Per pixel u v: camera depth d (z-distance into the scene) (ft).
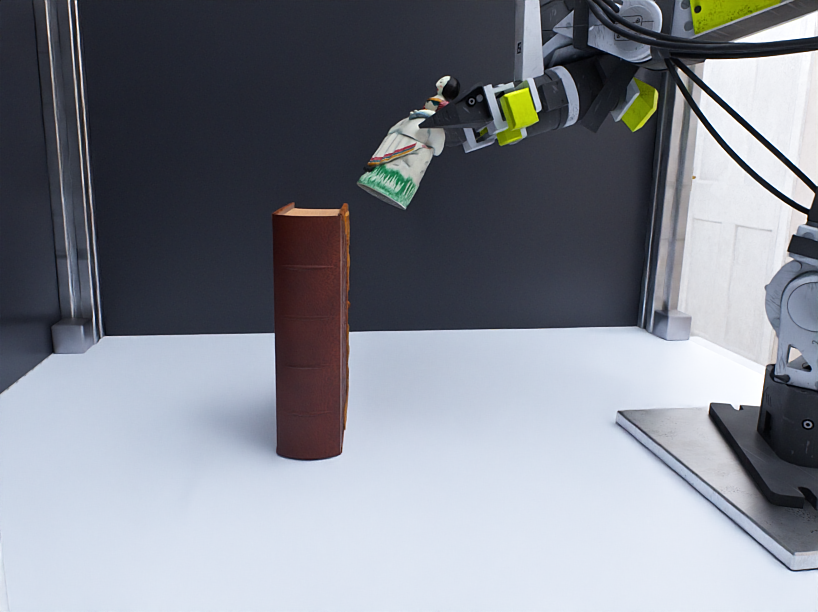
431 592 1.226
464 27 2.836
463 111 1.853
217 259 2.882
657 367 2.612
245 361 2.573
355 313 3.027
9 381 2.232
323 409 1.724
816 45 1.473
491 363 2.616
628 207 3.121
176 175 2.784
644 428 1.905
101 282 2.828
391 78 2.834
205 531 1.408
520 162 2.997
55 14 2.501
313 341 1.678
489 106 1.839
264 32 2.720
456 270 3.058
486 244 3.053
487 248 3.058
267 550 1.345
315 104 2.809
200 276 2.886
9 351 2.235
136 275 2.844
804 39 1.460
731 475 1.627
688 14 1.733
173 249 2.845
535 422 2.035
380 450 1.816
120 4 2.618
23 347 2.346
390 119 2.870
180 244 2.845
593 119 2.028
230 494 1.563
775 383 1.718
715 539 1.420
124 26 2.637
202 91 2.731
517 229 3.061
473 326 3.128
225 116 2.765
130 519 1.447
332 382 1.720
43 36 2.484
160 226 2.817
